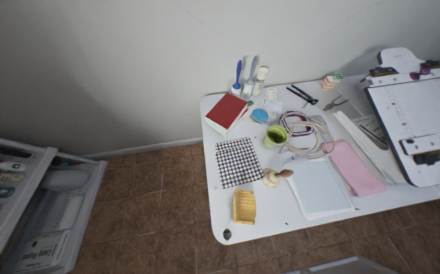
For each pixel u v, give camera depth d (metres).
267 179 0.428
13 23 0.355
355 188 0.409
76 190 1.083
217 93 0.745
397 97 0.433
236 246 0.909
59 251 0.854
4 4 0.323
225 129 0.476
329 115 0.600
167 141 1.221
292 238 0.925
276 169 0.474
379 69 0.446
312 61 0.653
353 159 0.465
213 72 0.611
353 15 0.487
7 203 0.670
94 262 0.882
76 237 0.915
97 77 0.535
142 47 0.463
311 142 0.529
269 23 0.463
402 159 0.384
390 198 0.416
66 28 0.383
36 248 0.849
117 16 0.378
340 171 0.447
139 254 0.899
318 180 0.440
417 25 0.571
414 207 1.006
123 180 1.168
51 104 0.617
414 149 0.384
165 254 0.895
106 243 0.935
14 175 0.703
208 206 1.043
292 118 0.596
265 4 0.412
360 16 0.495
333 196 0.413
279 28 0.484
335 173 0.461
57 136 0.855
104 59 0.477
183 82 0.633
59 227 0.877
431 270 0.824
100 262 0.882
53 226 0.953
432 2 0.494
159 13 0.388
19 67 0.453
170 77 0.595
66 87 0.552
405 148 0.384
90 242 0.940
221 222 0.393
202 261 0.872
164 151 1.313
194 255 0.889
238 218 0.367
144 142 1.156
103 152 1.198
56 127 0.772
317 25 0.498
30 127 0.734
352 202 0.413
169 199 1.077
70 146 0.999
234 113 0.507
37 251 0.841
